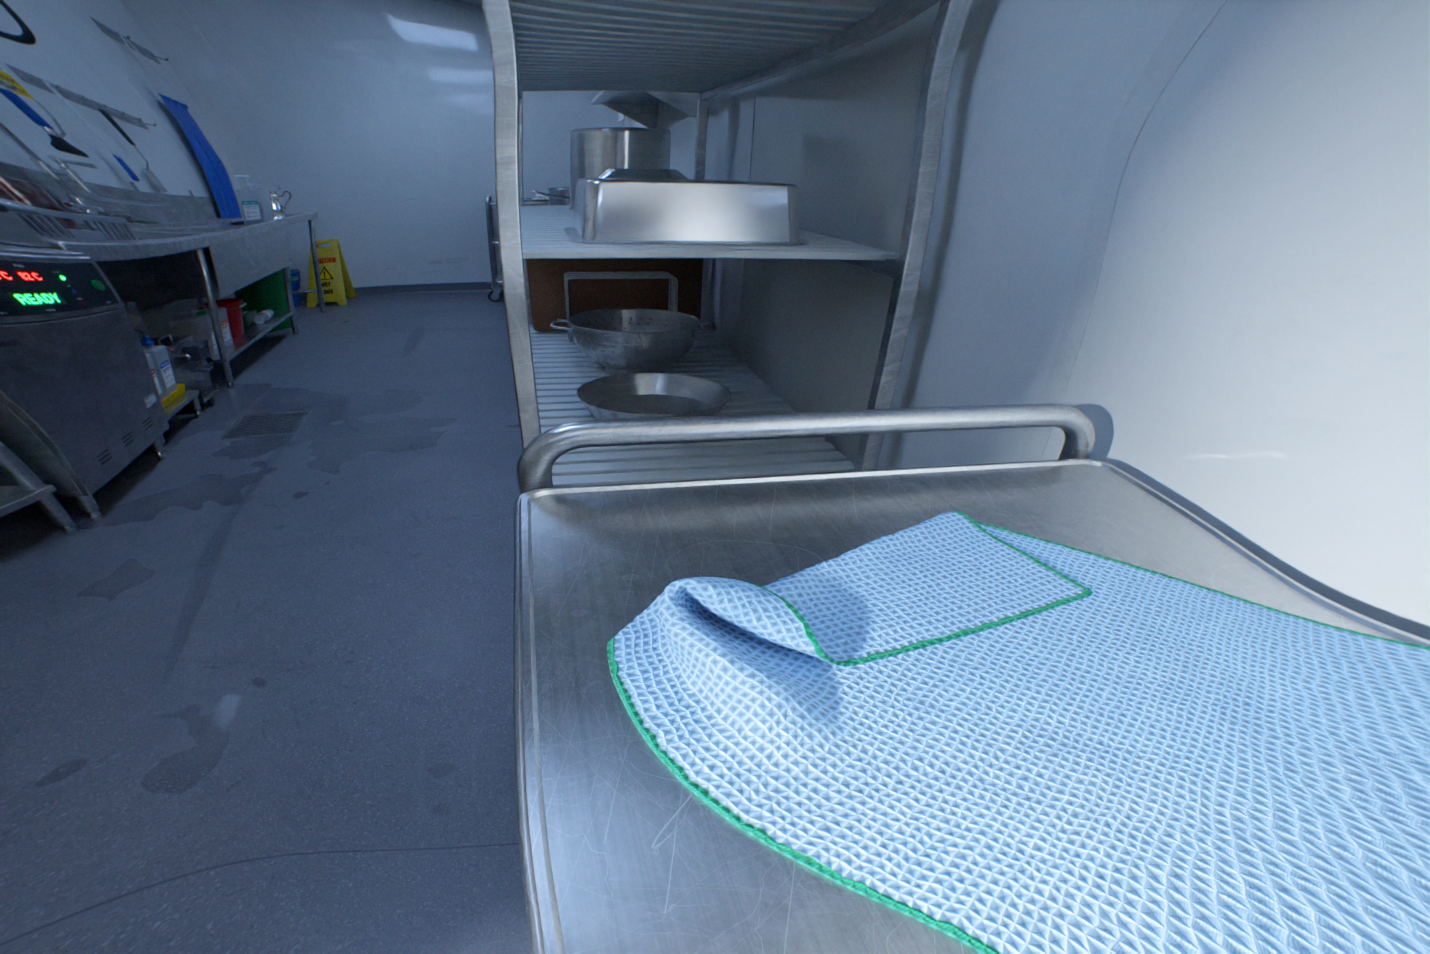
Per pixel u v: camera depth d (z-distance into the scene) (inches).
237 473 91.07
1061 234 26.20
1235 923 8.91
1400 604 16.24
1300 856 9.82
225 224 155.05
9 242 74.82
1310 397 17.37
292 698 53.04
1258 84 18.83
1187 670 13.64
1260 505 19.32
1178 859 9.51
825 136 45.89
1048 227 26.86
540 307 74.41
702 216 37.08
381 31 169.31
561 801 10.69
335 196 191.01
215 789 43.60
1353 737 11.96
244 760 46.32
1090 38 23.45
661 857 9.79
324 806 43.42
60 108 132.54
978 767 11.40
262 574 69.07
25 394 67.76
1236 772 11.02
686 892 9.23
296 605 64.56
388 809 43.89
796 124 50.40
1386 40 17.30
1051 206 26.32
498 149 27.65
